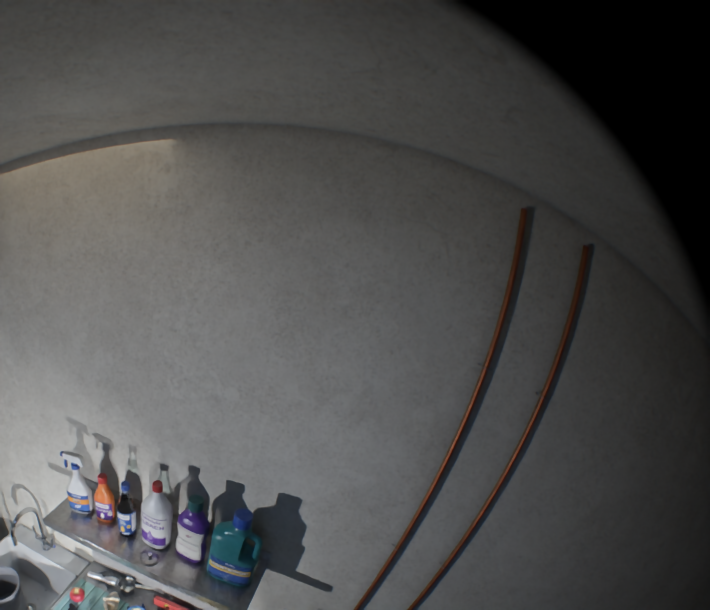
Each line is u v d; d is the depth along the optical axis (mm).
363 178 522
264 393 967
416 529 942
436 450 793
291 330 829
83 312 1088
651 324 233
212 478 1231
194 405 1101
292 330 828
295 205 636
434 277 576
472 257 497
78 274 1010
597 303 339
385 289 655
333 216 612
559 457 583
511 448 664
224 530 1118
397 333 697
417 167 441
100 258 944
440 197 457
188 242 809
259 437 1054
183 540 1253
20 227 984
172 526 1428
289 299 785
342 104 335
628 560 502
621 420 410
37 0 97
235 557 1133
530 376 551
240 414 1042
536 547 727
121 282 965
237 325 891
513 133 165
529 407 587
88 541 1349
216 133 590
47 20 140
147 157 694
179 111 504
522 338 521
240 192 671
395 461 874
